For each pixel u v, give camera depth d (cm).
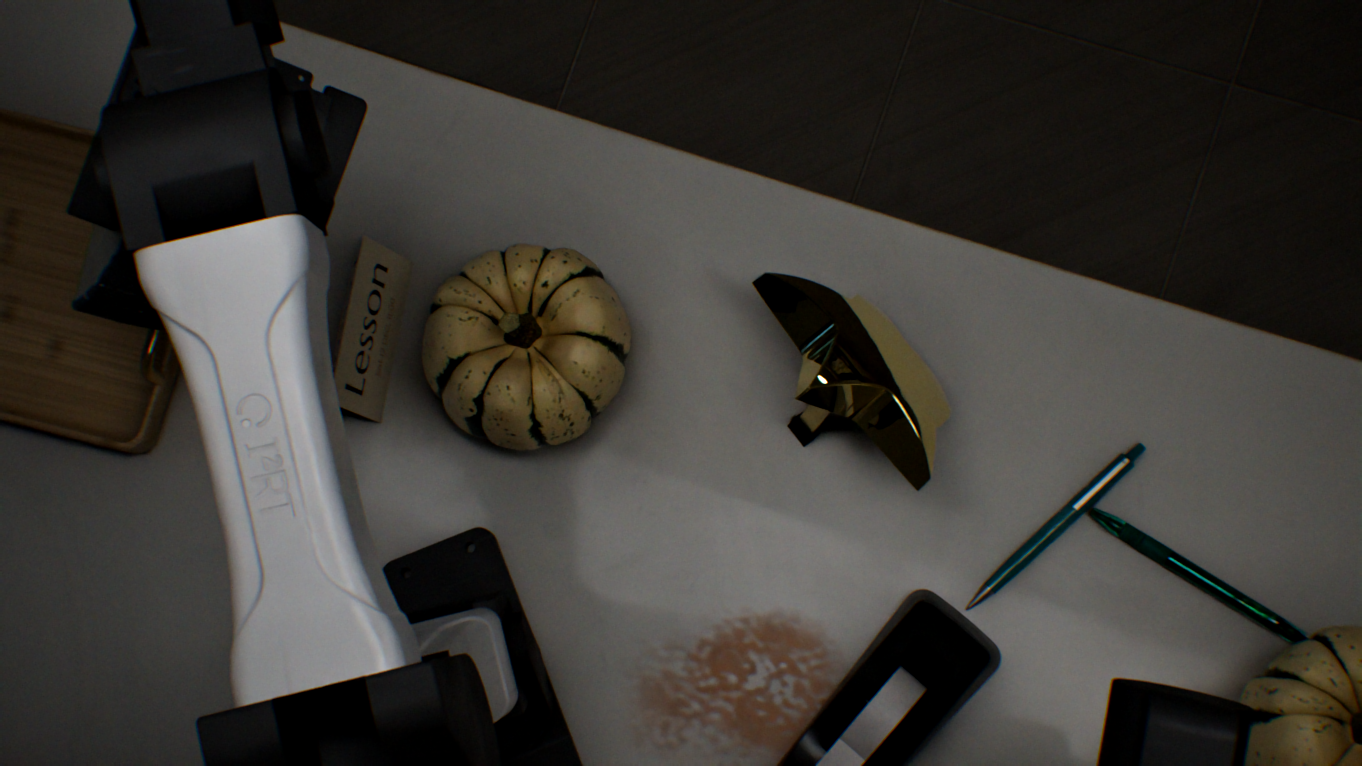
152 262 84.2
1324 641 119.3
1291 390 128.4
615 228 132.6
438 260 133.0
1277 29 210.3
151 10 89.6
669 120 212.6
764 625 127.9
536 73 214.2
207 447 83.9
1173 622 126.6
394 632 83.2
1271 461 127.8
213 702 129.2
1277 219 207.2
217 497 83.7
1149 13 211.4
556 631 128.7
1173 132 209.2
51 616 130.7
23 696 130.0
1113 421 128.7
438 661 83.3
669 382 130.8
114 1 137.0
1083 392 129.1
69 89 136.2
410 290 132.7
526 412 122.3
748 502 129.3
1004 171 209.6
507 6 215.6
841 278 131.2
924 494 128.7
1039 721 126.1
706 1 214.4
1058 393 129.2
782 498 129.2
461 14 215.7
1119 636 126.6
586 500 129.9
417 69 135.1
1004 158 209.9
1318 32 210.0
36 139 135.4
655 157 133.2
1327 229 206.8
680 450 130.0
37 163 135.1
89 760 129.1
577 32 214.7
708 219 132.3
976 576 127.7
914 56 212.1
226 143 84.5
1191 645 126.3
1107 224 208.1
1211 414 128.5
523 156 133.7
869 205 209.9
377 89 135.0
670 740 127.2
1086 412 128.9
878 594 127.9
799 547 128.6
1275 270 206.4
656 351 131.2
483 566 128.5
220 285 84.0
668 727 127.3
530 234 132.9
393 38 215.7
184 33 89.8
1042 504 128.2
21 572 131.3
